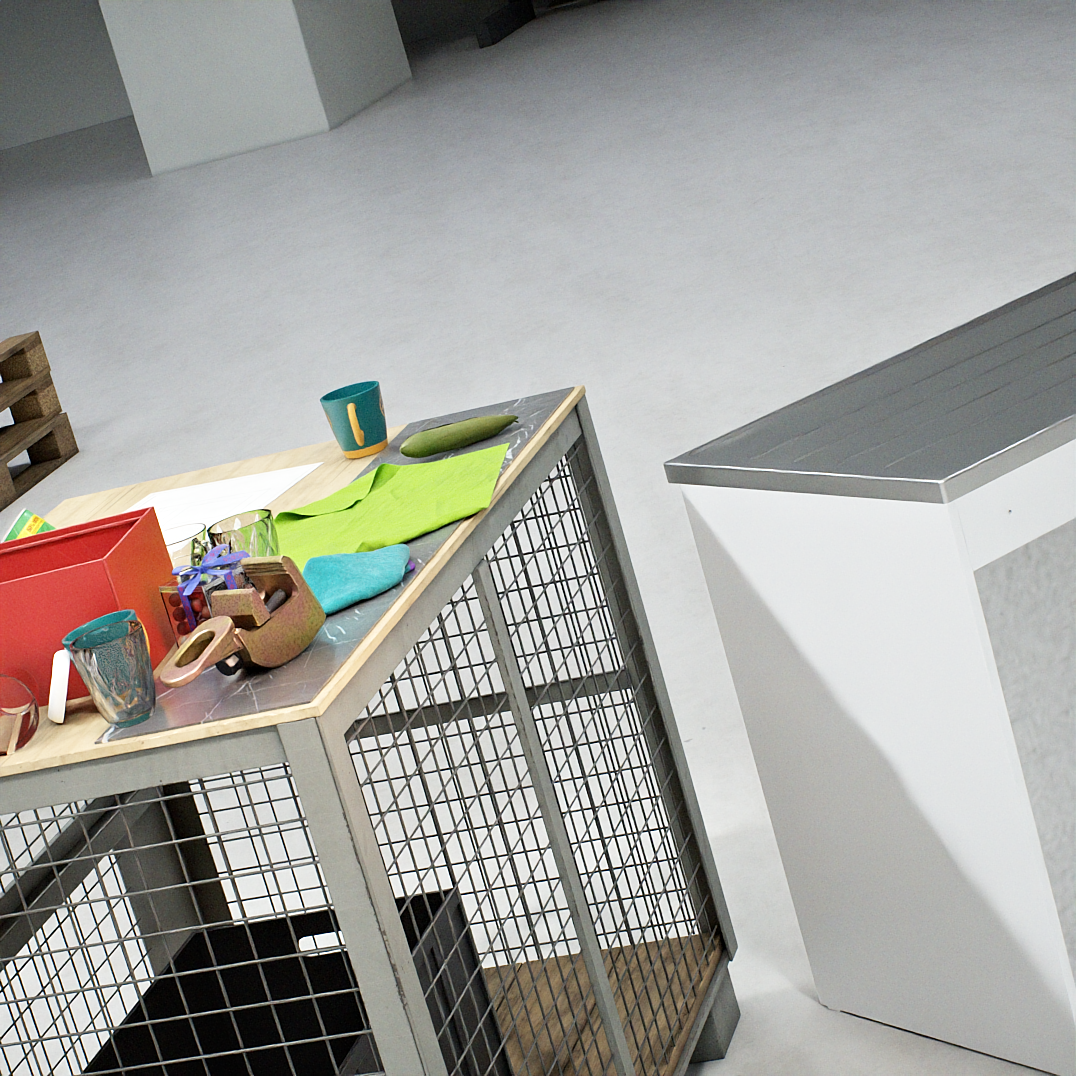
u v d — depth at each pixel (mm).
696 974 4269
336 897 3183
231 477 4327
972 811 3955
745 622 4227
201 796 6249
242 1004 4151
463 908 3451
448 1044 3897
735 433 4307
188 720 3188
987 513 3803
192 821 4629
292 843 5804
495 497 3789
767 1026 4424
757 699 4274
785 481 4025
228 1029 4169
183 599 3419
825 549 4008
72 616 3381
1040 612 3905
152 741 3178
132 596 3414
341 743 3164
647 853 5226
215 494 4242
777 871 4981
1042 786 3925
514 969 3574
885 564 3912
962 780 3948
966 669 3854
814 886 4332
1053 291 4638
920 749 3999
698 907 4465
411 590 3450
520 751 5947
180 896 4605
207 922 4679
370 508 3879
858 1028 4331
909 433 4046
